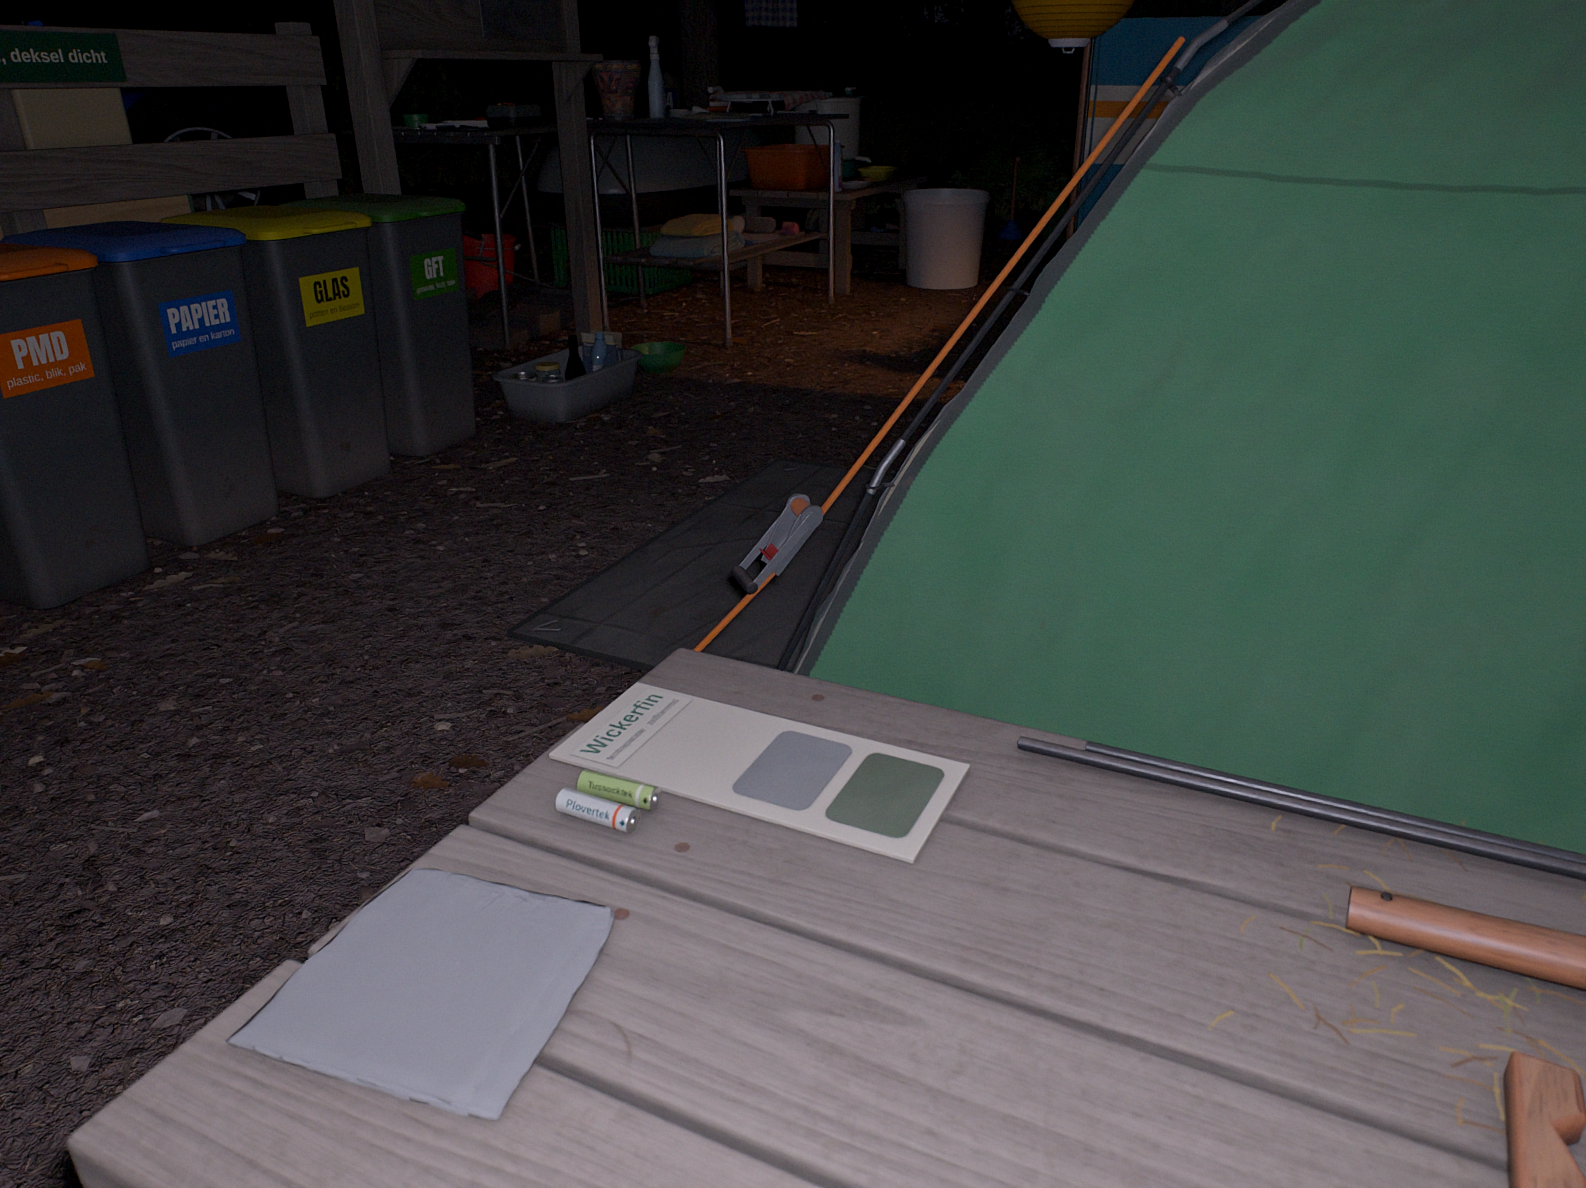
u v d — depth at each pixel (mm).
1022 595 1146
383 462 2601
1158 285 1115
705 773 667
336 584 2052
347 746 1543
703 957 532
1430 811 999
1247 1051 479
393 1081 459
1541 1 1053
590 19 10325
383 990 504
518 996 501
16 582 1945
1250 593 1064
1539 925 548
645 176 4603
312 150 2754
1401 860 595
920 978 519
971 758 687
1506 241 1014
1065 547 1127
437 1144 439
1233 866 591
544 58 3194
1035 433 1141
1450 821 995
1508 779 978
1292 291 1079
